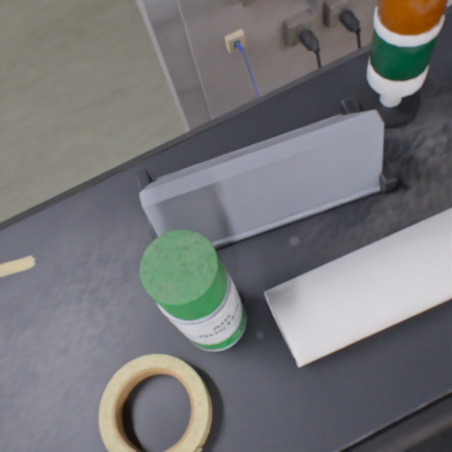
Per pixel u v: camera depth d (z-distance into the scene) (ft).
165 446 1.649
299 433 1.606
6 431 1.745
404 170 1.927
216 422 1.656
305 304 1.570
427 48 1.658
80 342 1.837
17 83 8.810
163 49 5.561
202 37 5.573
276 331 1.749
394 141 1.984
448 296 1.592
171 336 1.796
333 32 6.445
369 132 1.660
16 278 1.983
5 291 1.967
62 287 1.938
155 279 1.290
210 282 1.266
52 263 1.987
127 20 9.044
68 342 1.844
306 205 1.859
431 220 1.662
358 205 1.896
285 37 6.106
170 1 5.096
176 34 5.470
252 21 5.699
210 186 1.658
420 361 1.640
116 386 1.674
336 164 1.735
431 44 1.655
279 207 1.828
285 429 1.617
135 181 2.086
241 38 5.728
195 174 1.673
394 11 1.529
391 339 1.682
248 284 1.833
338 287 1.578
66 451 1.689
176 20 5.319
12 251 2.036
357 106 2.076
